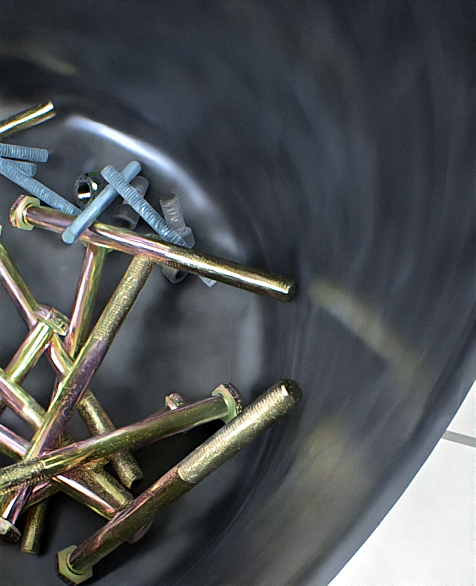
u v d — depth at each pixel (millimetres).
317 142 309
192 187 420
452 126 198
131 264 385
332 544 128
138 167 421
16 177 414
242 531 267
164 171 424
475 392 408
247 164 378
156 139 421
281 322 385
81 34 383
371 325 234
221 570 231
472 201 174
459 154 191
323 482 184
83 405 373
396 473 129
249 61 332
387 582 388
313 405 280
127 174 412
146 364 403
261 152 361
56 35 388
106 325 371
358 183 276
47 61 404
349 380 235
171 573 372
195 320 408
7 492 334
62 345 385
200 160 412
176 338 406
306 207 333
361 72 261
